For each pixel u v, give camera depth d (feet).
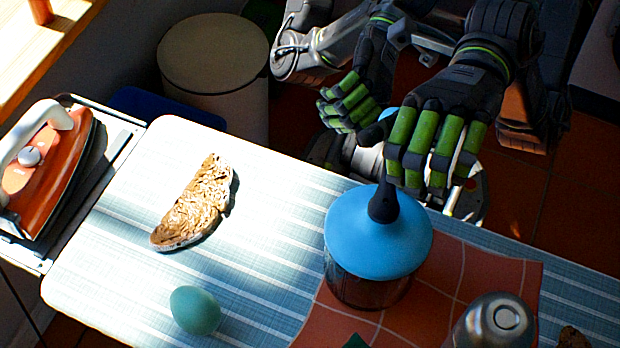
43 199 3.172
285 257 3.119
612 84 6.709
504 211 6.566
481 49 2.024
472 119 1.822
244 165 3.419
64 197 3.347
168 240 3.147
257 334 2.912
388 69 2.904
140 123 3.636
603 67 6.606
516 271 3.022
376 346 2.857
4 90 3.484
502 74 2.006
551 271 3.016
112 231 3.229
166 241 3.145
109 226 3.246
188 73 5.489
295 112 7.368
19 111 4.655
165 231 3.177
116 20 5.410
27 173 3.173
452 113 1.814
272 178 3.368
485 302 2.202
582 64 6.717
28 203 3.105
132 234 3.216
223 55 5.536
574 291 2.952
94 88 5.490
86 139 3.487
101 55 5.400
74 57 5.050
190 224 3.190
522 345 2.126
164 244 3.121
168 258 3.137
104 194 3.352
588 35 6.405
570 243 6.328
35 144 3.271
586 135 7.067
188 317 2.782
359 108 2.854
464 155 1.788
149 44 6.089
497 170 6.847
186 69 5.508
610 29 6.110
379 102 2.881
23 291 5.563
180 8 6.390
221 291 3.034
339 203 2.769
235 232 3.203
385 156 1.875
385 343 2.862
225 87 5.454
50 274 3.109
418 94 1.870
